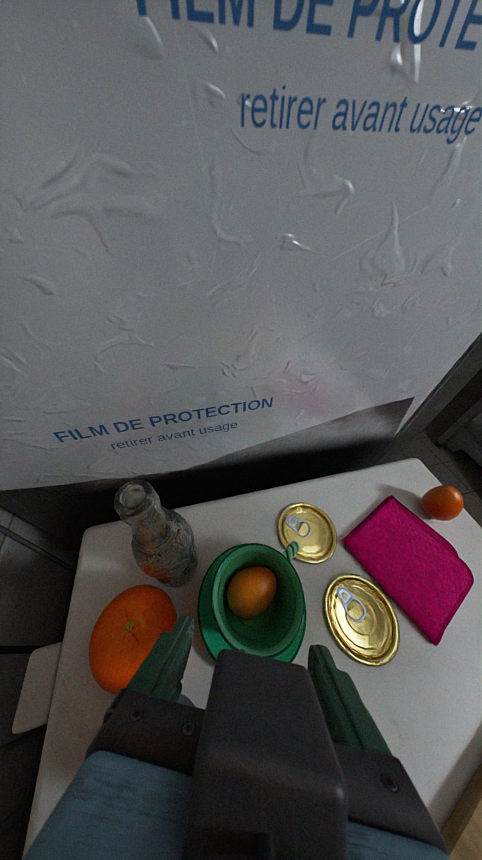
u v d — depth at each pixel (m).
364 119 0.130
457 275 0.214
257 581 0.238
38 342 0.173
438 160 0.150
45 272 0.145
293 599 0.223
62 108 0.105
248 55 0.107
